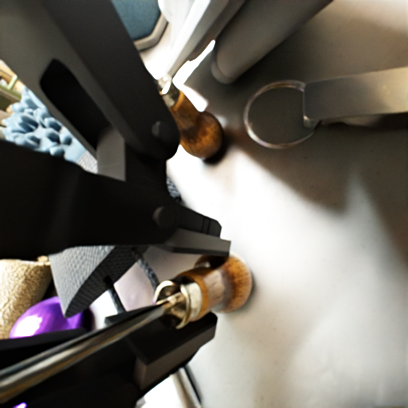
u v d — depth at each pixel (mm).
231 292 66
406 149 72
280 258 85
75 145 106
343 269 73
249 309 86
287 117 99
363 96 71
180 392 82
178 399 81
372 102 70
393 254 67
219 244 63
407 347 59
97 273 81
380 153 76
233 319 88
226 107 121
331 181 82
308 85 81
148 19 167
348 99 73
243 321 85
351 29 94
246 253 93
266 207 93
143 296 116
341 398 64
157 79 70
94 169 97
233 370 82
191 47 56
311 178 86
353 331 67
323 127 89
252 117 110
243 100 116
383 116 77
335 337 69
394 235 68
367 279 68
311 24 106
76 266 84
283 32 61
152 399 85
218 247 62
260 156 101
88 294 90
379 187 73
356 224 74
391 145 74
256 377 77
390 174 72
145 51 194
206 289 52
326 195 82
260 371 77
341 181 80
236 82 122
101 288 94
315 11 50
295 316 76
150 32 175
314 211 83
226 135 116
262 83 112
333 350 68
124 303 123
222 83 128
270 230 90
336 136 85
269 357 77
